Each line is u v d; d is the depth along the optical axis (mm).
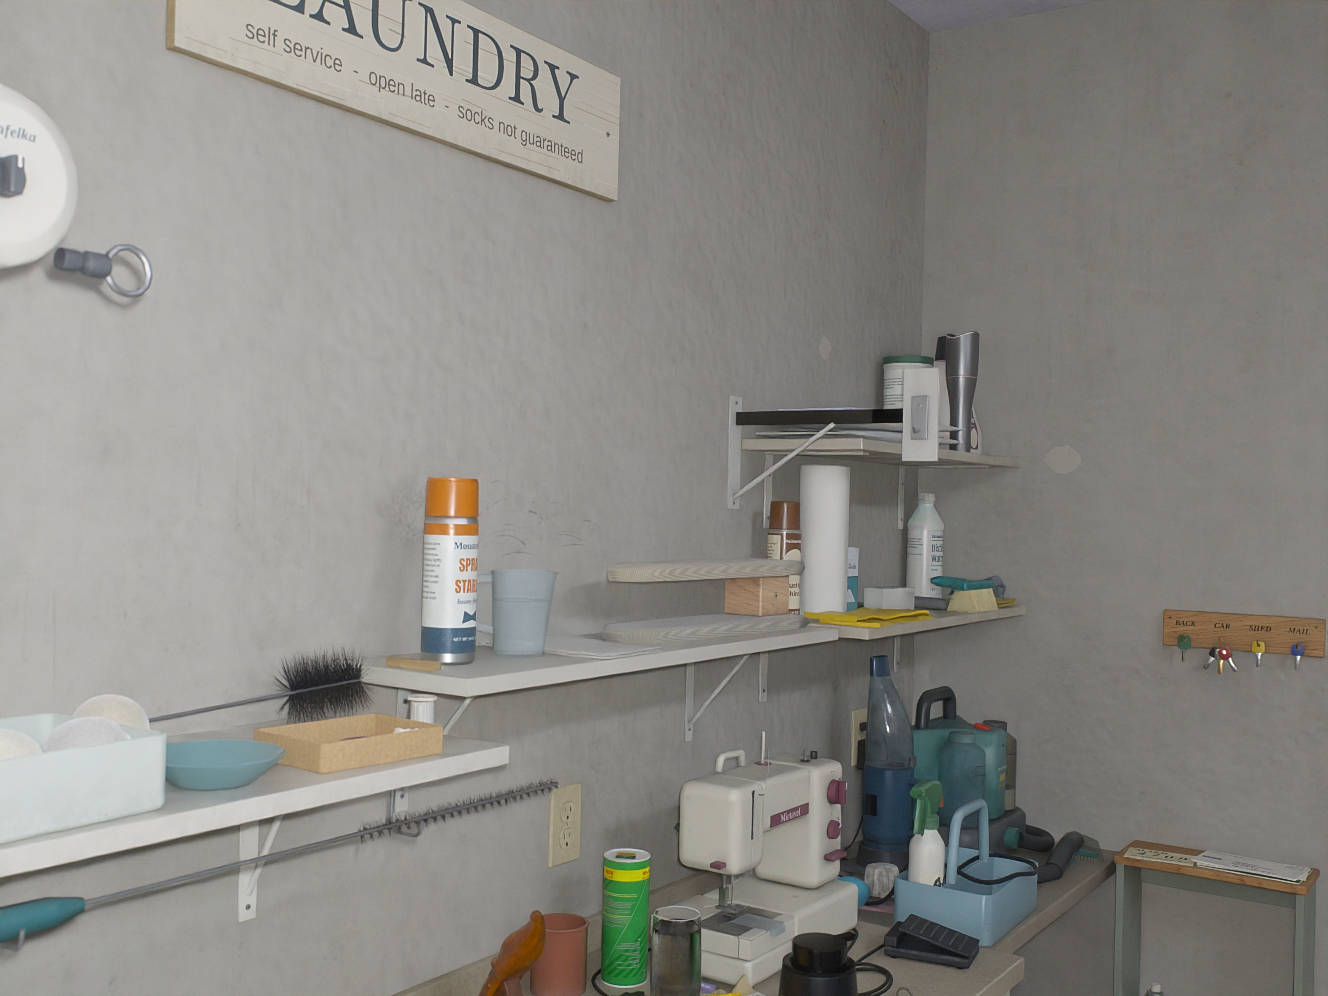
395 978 1672
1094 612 2791
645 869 1858
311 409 1543
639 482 2099
